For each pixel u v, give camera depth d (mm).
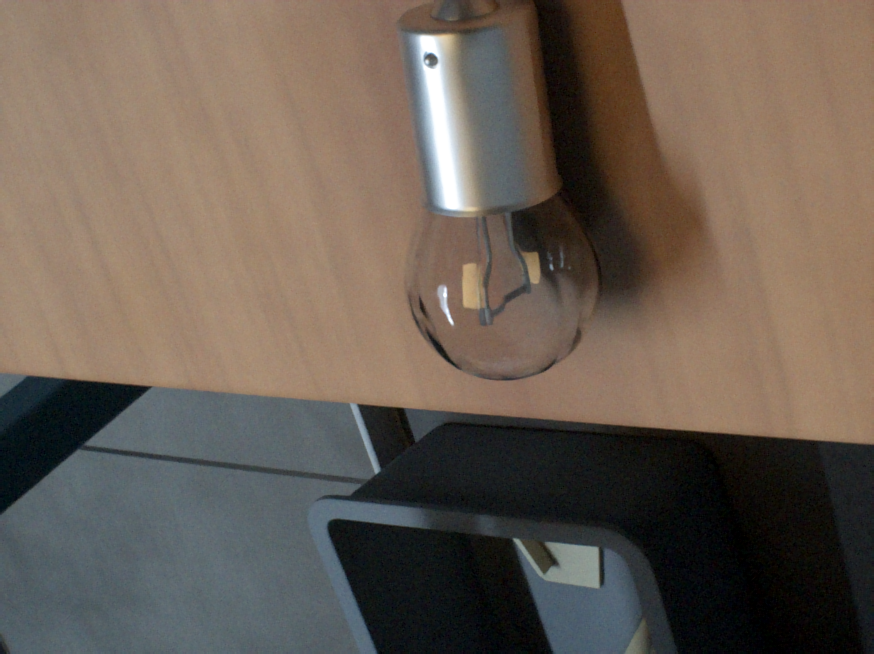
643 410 230
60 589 2120
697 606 710
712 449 726
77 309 283
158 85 246
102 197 265
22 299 290
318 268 248
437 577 812
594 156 213
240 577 1900
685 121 203
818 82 191
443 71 197
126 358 282
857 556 714
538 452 749
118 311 277
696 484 711
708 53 197
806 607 744
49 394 630
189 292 266
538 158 203
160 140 252
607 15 201
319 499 749
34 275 284
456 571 821
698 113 202
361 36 222
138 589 2024
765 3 190
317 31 226
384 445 812
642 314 222
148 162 256
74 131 261
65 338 289
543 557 800
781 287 208
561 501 707
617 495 699
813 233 202
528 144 202
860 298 203
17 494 617
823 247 202
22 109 265
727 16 193
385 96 225
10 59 260
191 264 262
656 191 211
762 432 222
